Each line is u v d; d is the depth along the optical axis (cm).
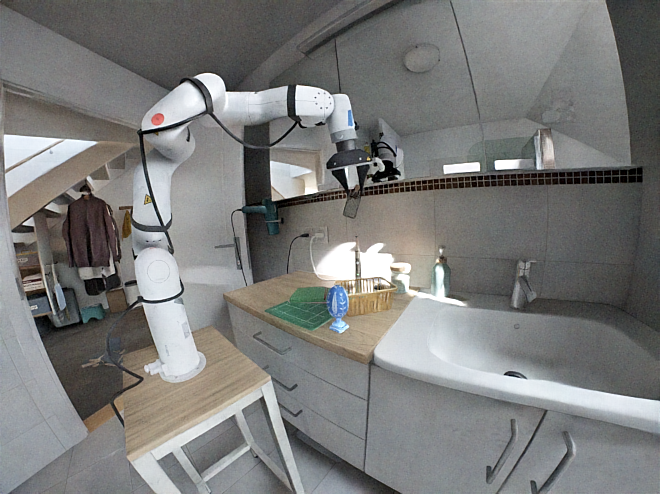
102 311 207.3
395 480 39.5
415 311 56.2
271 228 113.9
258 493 54.4
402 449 37.1
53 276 142.3
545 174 43.5
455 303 57.3
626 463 10.8
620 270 32.1
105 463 50.5
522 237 51.1
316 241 106.0
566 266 42.6
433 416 31.8
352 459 49.5
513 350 43.6
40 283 120.8
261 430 88.5
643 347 18.2
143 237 33.3
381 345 41.8
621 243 31.5
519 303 44.7
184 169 113.3
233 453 63.7
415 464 35.0
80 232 153.4
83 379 96.6
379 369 38.9
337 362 46.2
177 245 121.1
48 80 49.1
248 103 38.0
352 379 44.0
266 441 81.6
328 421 53.1
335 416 50.5
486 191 56.6
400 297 68.1
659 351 16.0
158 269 33.7
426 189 69.8
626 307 30.7
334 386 48.5
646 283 25.5
